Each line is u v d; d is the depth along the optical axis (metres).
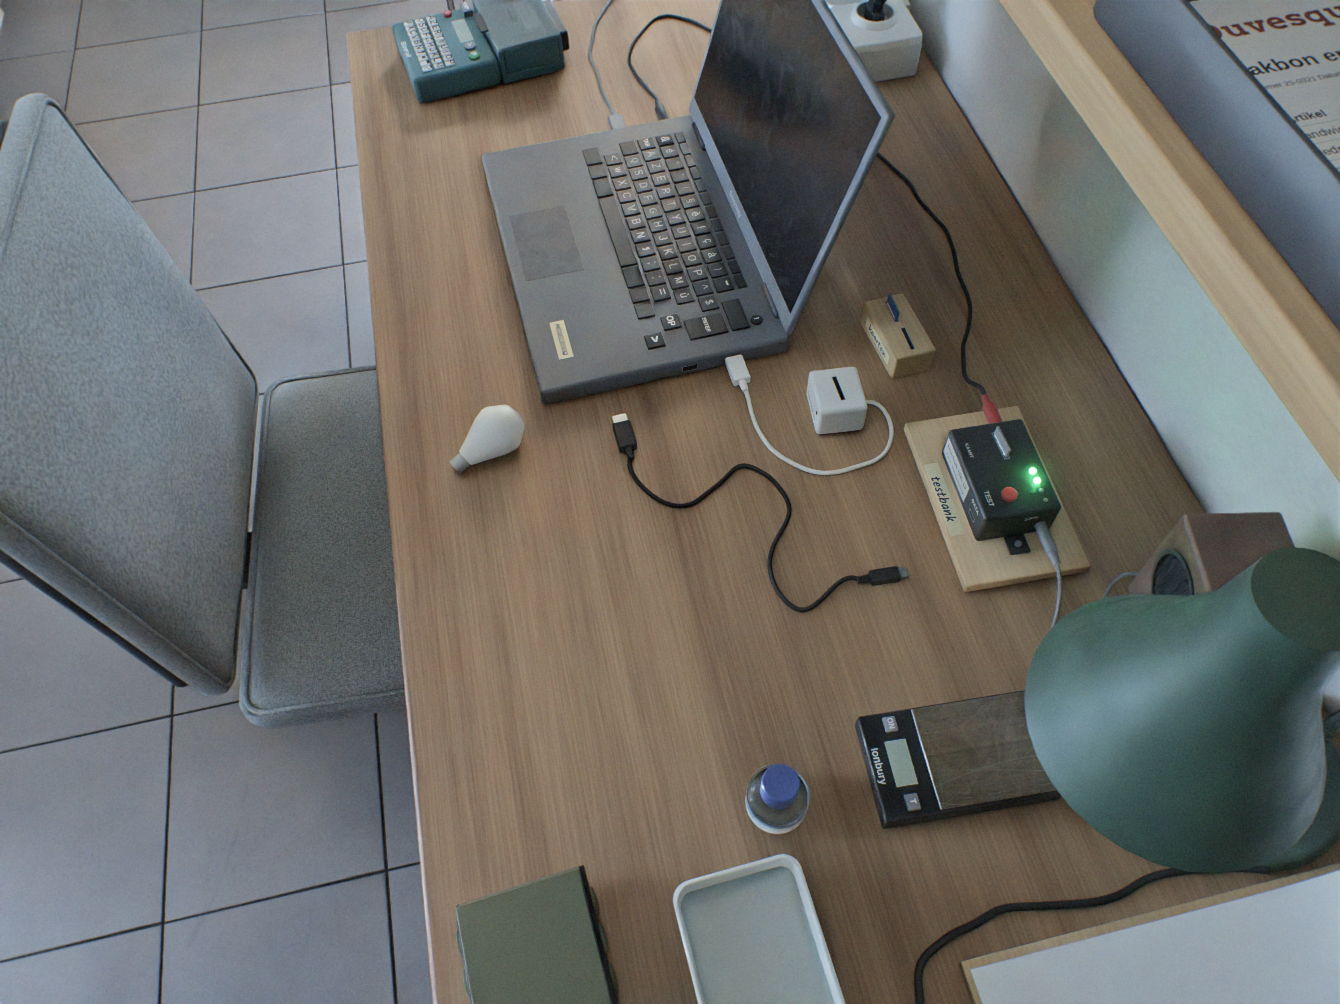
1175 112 0.371
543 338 0.906
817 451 0.859
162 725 1.516
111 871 1.403
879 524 0.819
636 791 0.706
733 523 0.822
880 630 0.768
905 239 0.994
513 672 0.756
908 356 0.878
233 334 1.939
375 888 1.383
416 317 0.952
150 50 2.442
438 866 0.681
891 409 0.881
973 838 0.684
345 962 1.334
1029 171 0.990
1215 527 0.684
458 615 0.782
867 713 0.733
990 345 0.918
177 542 0.961
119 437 0.895
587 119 1.104
